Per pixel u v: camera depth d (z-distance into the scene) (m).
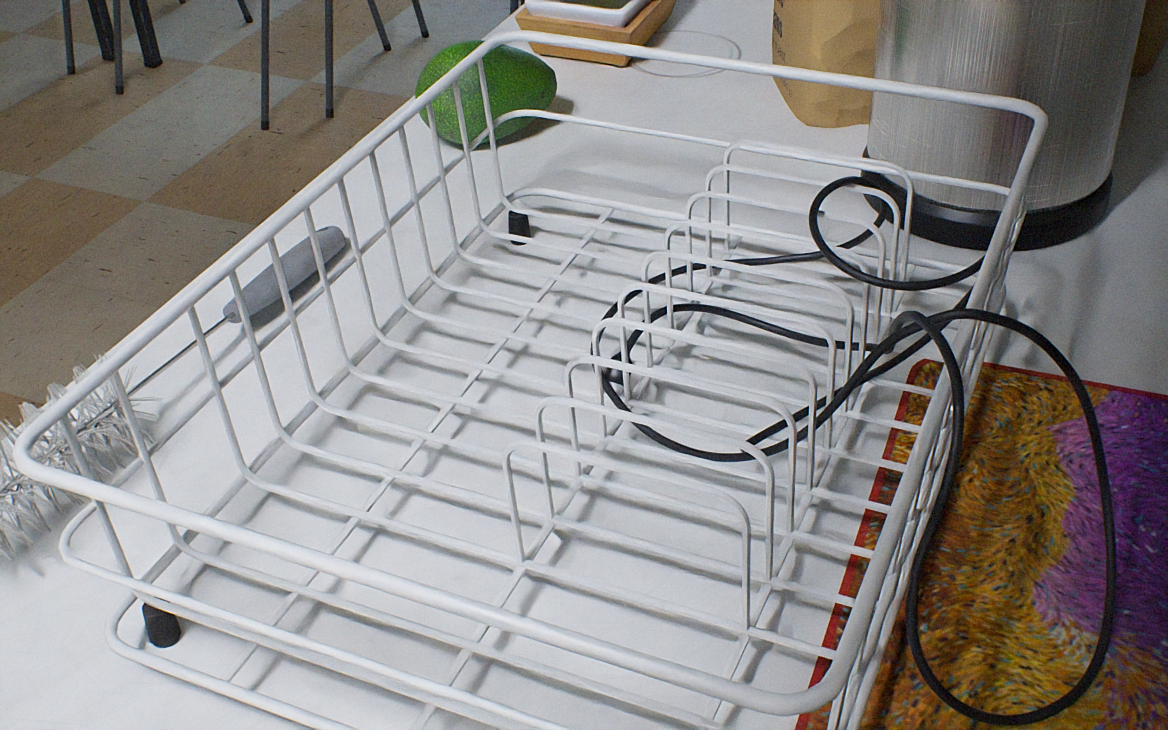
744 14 1.115
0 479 0.606
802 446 0.637
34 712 0.557
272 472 0.673
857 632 0.409
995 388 0.700
